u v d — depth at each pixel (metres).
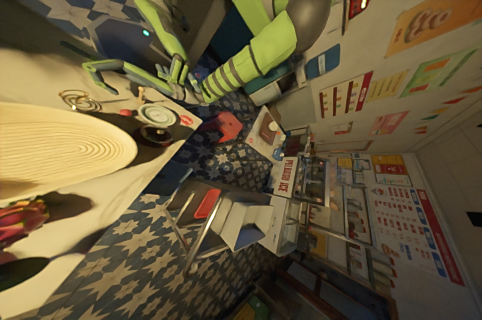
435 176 2.105
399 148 2.618
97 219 0.269
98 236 0.271
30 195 0.175
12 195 0.172
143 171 0.335
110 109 0.284
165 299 0.939
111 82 0.285
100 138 0.268
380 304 2.603
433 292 1.623
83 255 0.254
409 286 1.744
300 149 2.258
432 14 0.885
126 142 0.282
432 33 0.971
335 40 1.148
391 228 2.159
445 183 1.919
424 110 1.630
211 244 0.495
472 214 1.520
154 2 0.181
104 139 0.272
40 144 0.213
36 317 0.528
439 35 0.973
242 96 1.727
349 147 3.168
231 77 0.286
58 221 0.231
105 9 0.682
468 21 0.879
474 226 1.496
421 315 1.579
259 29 0.398
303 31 0.208
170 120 0.381
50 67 0.223
